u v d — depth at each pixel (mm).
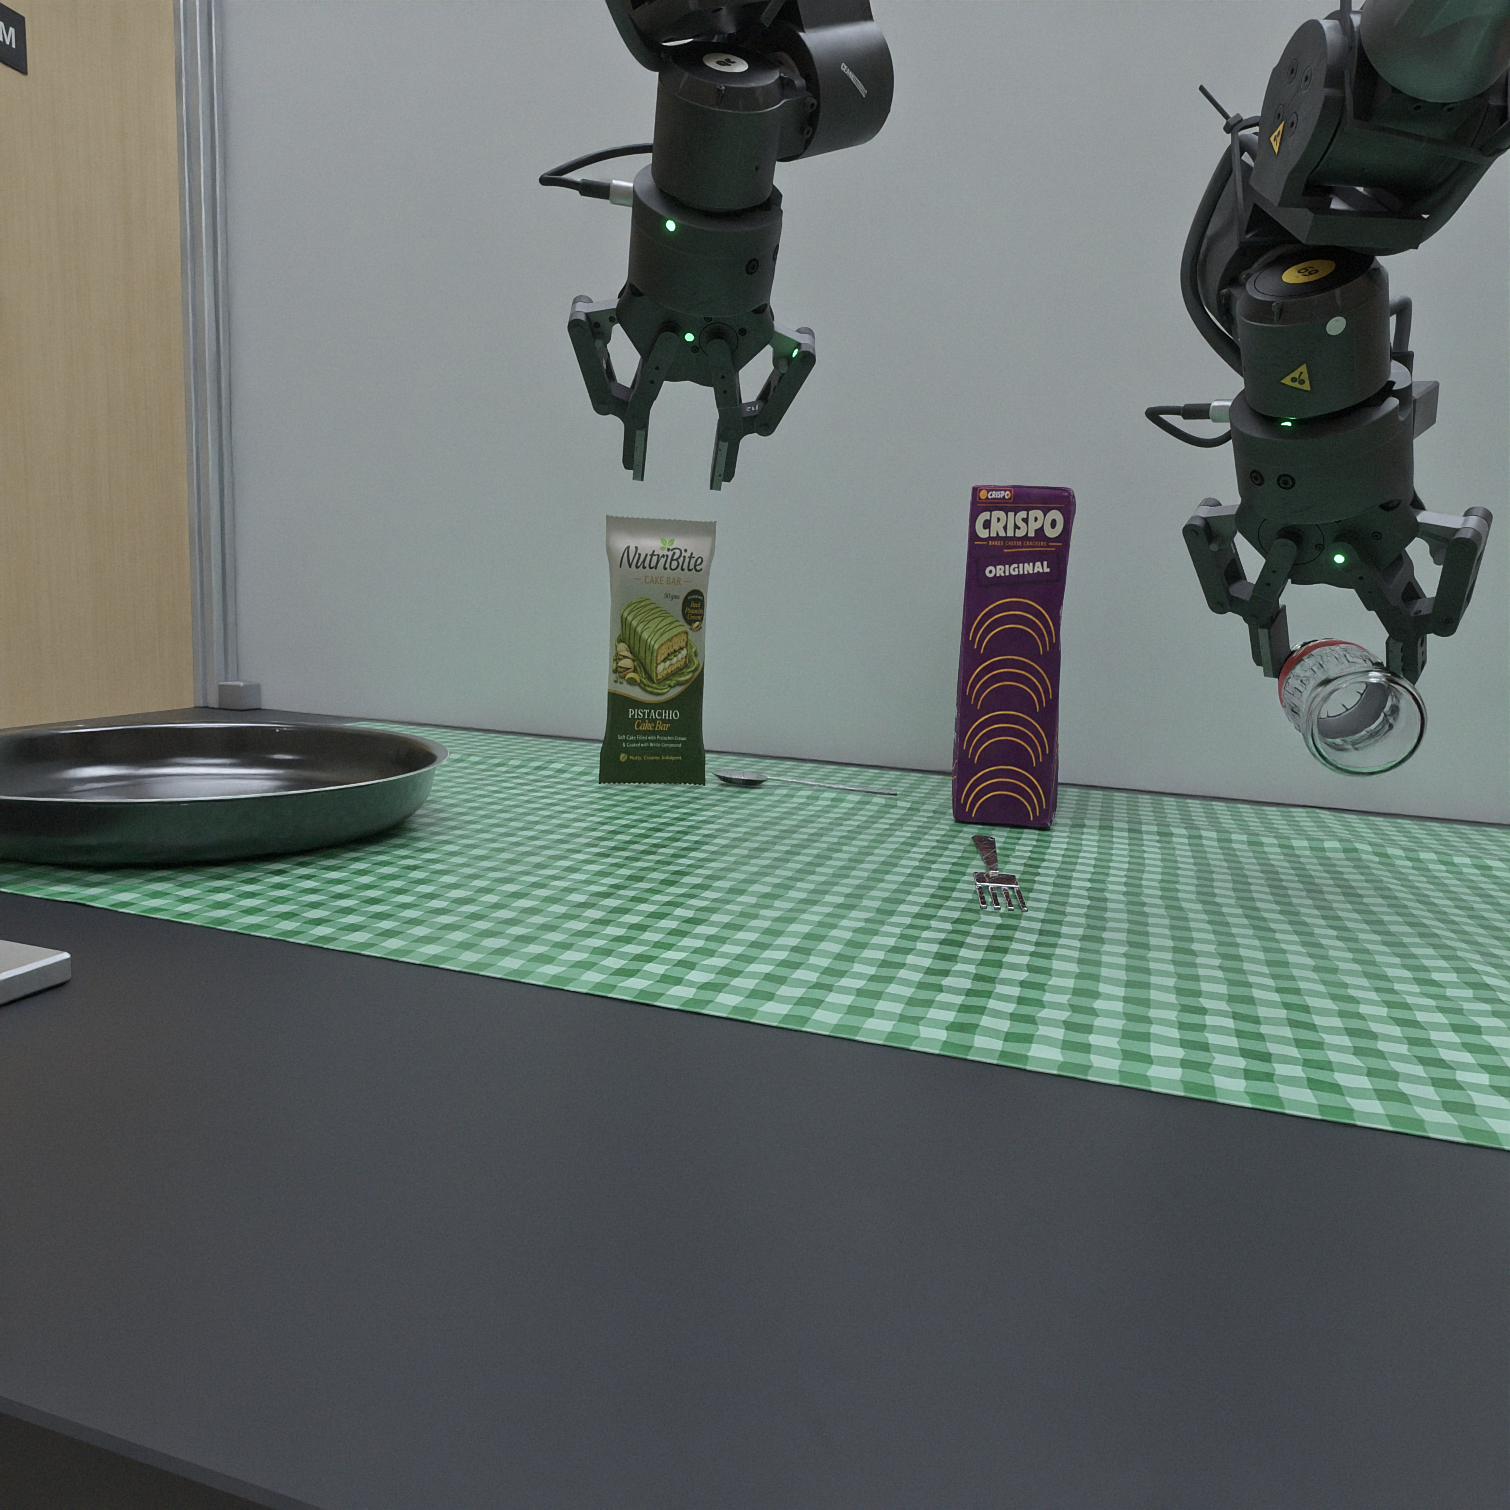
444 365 1037
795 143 536
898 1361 218
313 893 509
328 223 1056
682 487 981
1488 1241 270
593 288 983
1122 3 827
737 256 543
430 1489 183
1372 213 449
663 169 528
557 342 1000
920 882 575
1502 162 768
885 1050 366
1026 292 873
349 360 1068
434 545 1065
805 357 608
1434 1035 398
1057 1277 248
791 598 963
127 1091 314
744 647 982
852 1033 377
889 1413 205
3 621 1502
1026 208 865
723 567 978
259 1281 234
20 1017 361
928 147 882
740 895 536
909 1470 191
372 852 586
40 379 1531
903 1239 260
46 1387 202
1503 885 627
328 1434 194
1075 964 455
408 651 1089
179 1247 244
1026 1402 209
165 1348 213
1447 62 389
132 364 1688
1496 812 818
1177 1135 317
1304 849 691
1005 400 888
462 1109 313
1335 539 540
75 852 516
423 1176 277
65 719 1615
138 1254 241
